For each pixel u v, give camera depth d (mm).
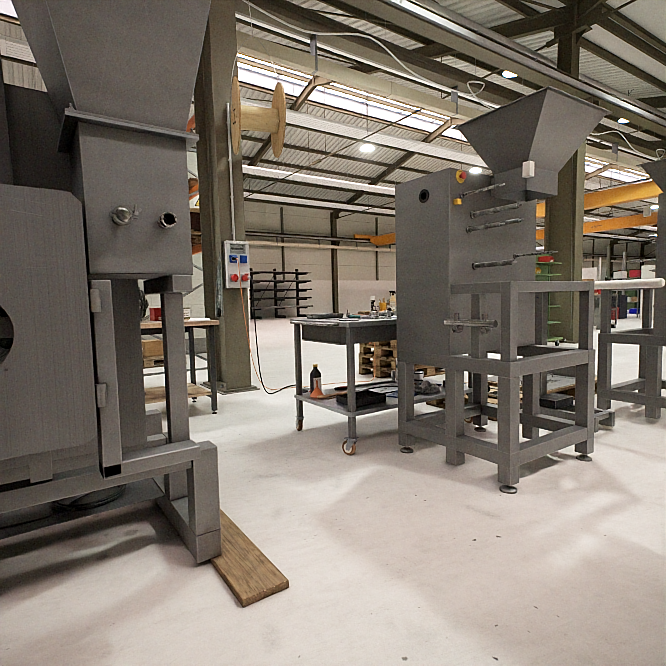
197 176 5845
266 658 1340
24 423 1318
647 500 2292
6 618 1554
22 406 1313
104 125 1448
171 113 1556
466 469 2730
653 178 3697
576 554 1832
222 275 5059
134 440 1950
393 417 3938
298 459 2965
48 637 1458
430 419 3132
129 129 1483
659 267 3480
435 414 3173
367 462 2880
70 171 1768
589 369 2770
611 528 2028
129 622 1509
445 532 2013
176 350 1700
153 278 1788
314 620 1489
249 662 1328
